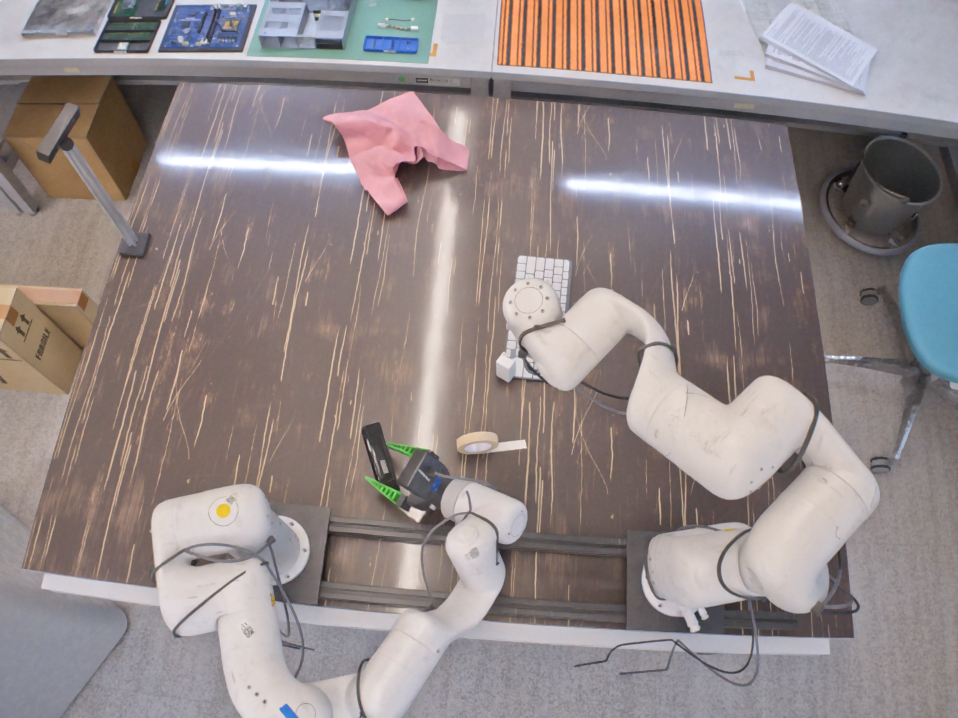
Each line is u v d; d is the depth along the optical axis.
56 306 2.166
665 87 1.896
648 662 2.056
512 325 0.929
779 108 1.930
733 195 1.685
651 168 1.712
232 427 1.419
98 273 2.569
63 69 1.961
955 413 2.402
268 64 1.917
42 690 1.756
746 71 1.927
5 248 2.611
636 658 2.060
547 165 1.708
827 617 1.284
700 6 2.036
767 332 1.532
